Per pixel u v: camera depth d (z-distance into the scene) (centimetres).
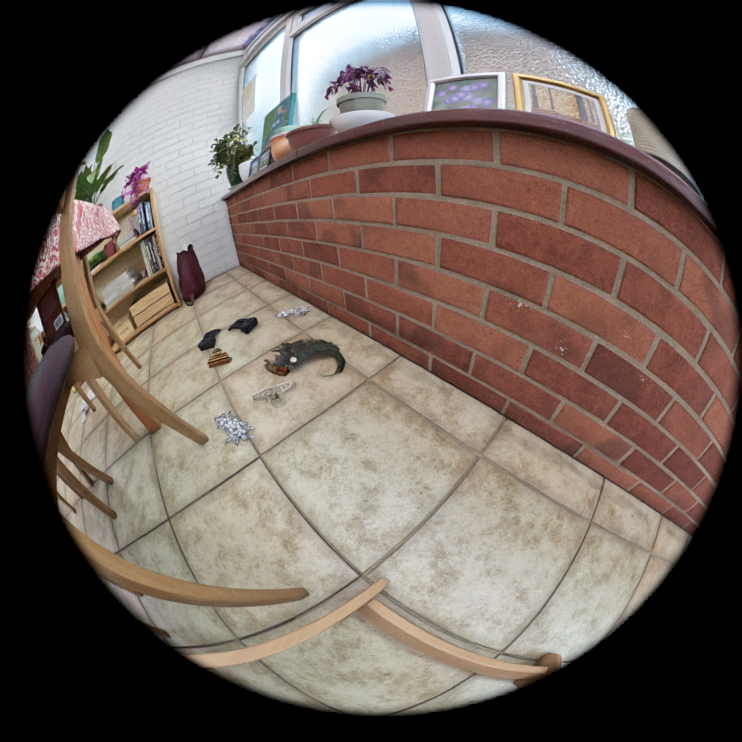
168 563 20.5
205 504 36.0
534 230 28.7
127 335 92.4
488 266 38.6
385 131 32.0
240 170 83.4
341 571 29.3
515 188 26.7
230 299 112.7
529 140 19.4
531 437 47.0
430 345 60.1
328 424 54.1
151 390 62.4
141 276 100.7
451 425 52.2
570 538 26.5
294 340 79.3
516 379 45.6
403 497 40.5
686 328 12.0
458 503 38.5
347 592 26.0
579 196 19.7
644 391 22.6
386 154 38.0
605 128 9.0
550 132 14.9
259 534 33.4
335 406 58.0
